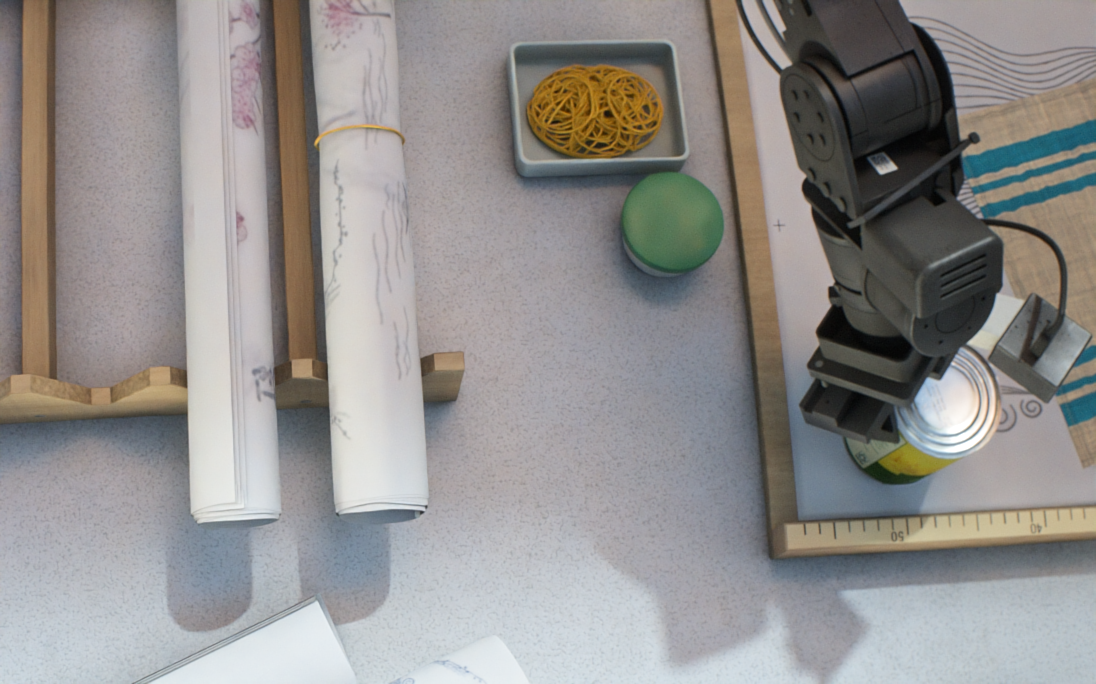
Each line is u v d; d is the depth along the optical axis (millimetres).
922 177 788
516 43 1078
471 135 1098
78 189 1104
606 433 1062
